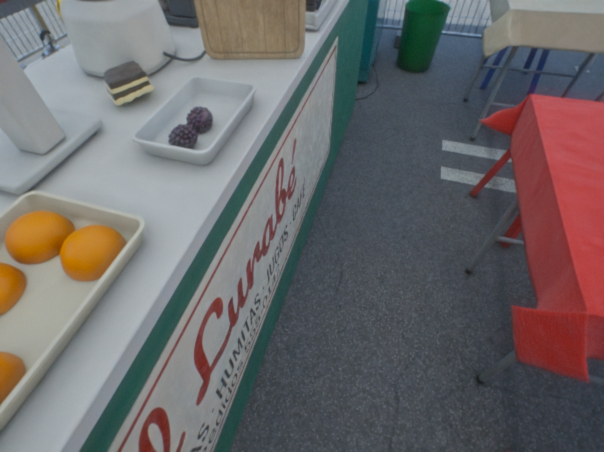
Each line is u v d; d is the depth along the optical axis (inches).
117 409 15.93
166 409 20.73
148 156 21.10
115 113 24.26
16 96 17.47
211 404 28.77
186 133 20.47
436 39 93.50
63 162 20.85
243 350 34.84
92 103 25.16
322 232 62.15
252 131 22.62
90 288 15.10
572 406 43.73
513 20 56.03
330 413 43.36
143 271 15.75
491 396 44.44
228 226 24.07
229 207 23.49
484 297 53.48
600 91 91.94
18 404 11.87
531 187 33.00
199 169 20.25
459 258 58.21
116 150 21.54
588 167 30.50
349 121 84.40
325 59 41.40
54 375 12.85
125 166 20.53
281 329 50.56
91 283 15.26
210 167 20.35
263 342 43.57
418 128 82.29
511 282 55.13
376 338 49.52
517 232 57.21
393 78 98.04
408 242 60.50
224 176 19.83
